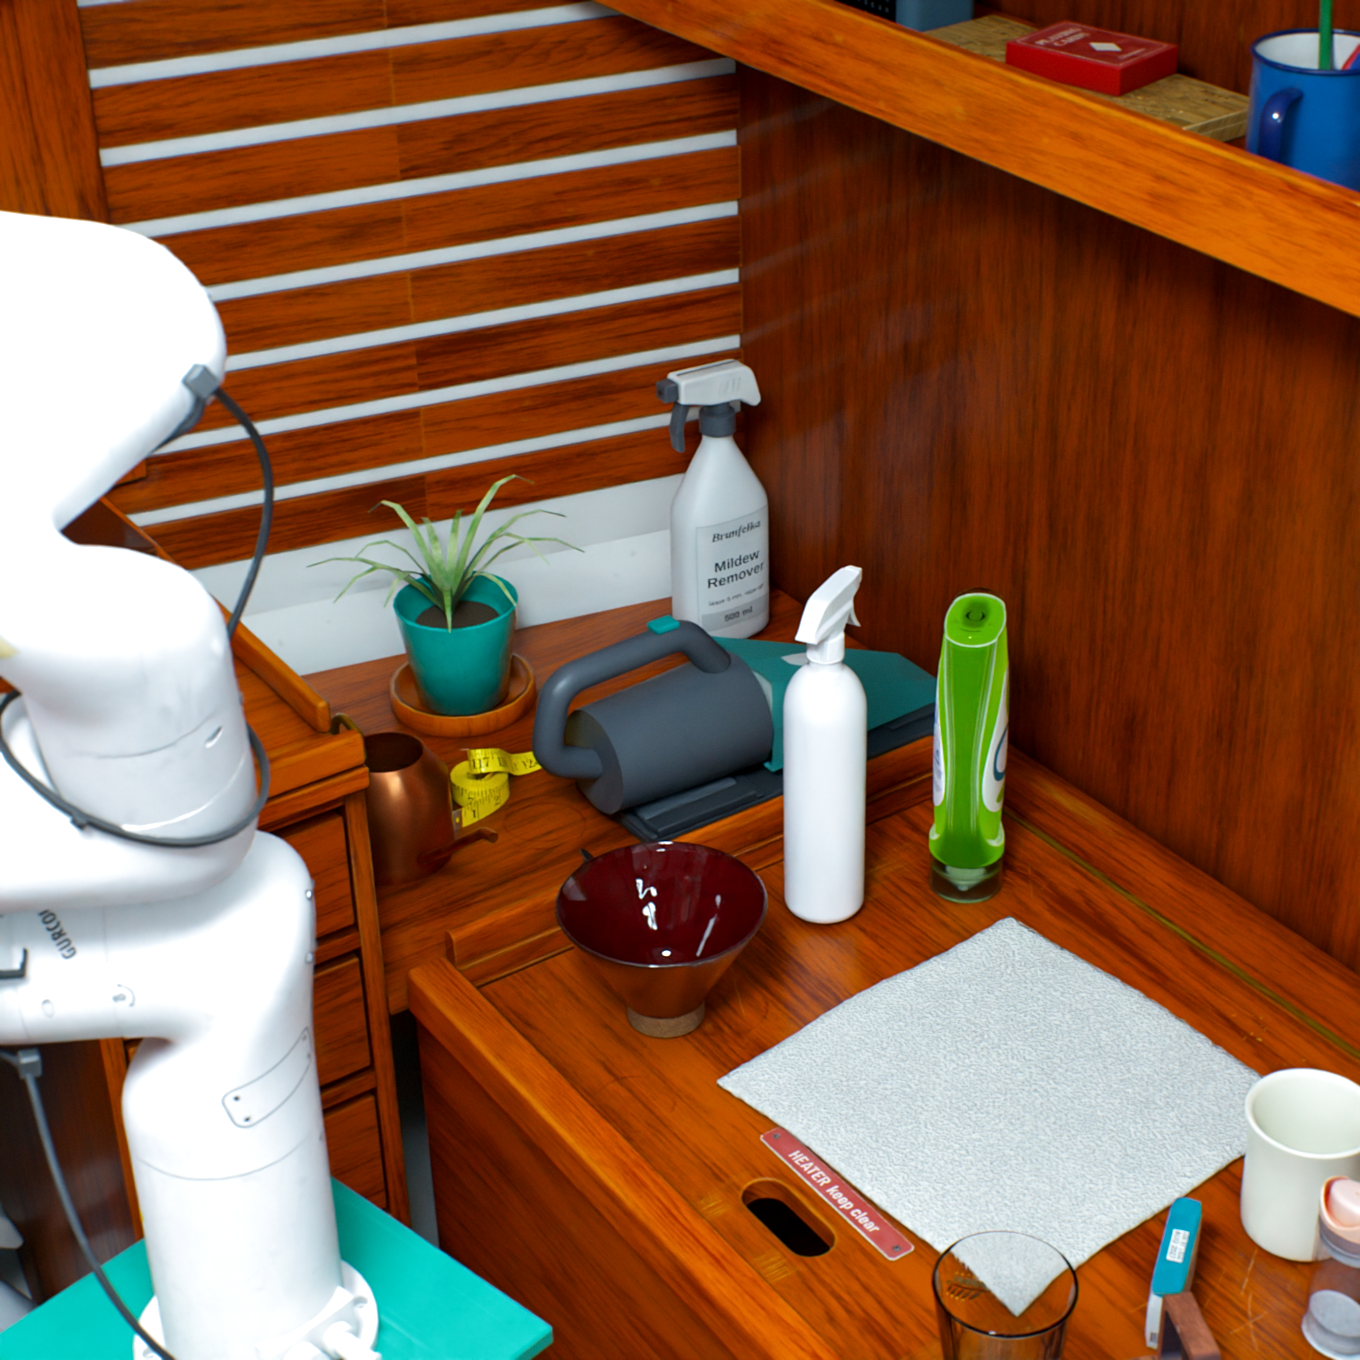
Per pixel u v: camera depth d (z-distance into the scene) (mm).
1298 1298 1564
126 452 974
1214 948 1872
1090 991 1823
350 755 1715
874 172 2045
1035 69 1651
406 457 2221
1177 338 1801
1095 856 1977
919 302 2048
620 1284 1690
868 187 2058
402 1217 1951
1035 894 1936
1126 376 1861
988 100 1602
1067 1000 1817
